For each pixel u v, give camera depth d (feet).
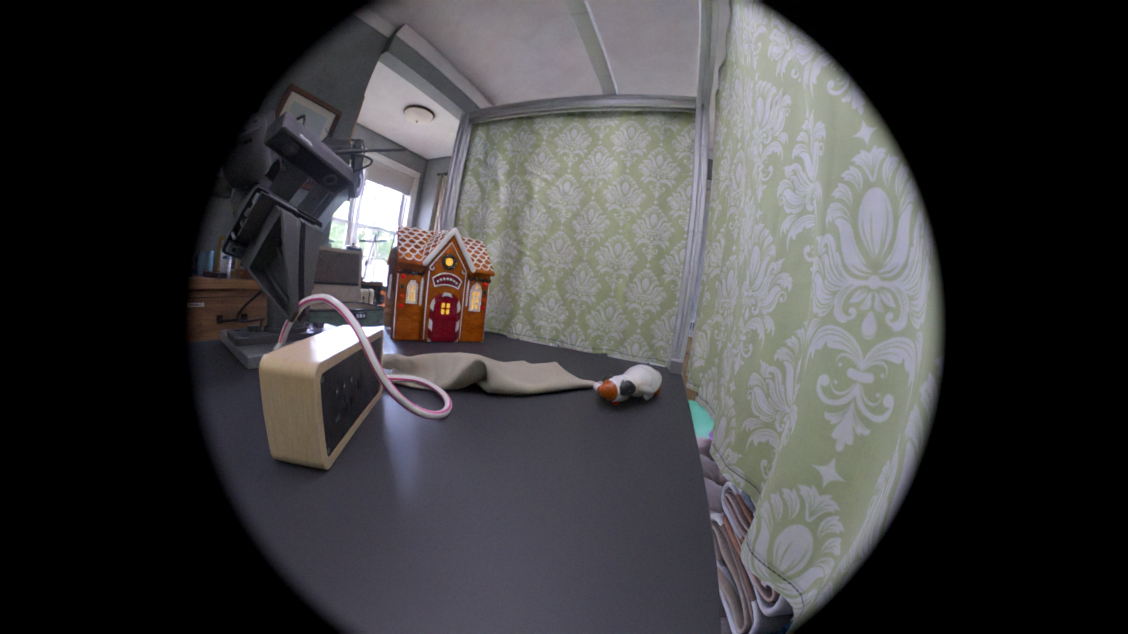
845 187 0.319
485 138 2.613
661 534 0.491
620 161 2.213
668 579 0.380
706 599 0.331
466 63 5.856
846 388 0.313
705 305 1.566
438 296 1.864
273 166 0.774
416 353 1.568
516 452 0.746
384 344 1.643
